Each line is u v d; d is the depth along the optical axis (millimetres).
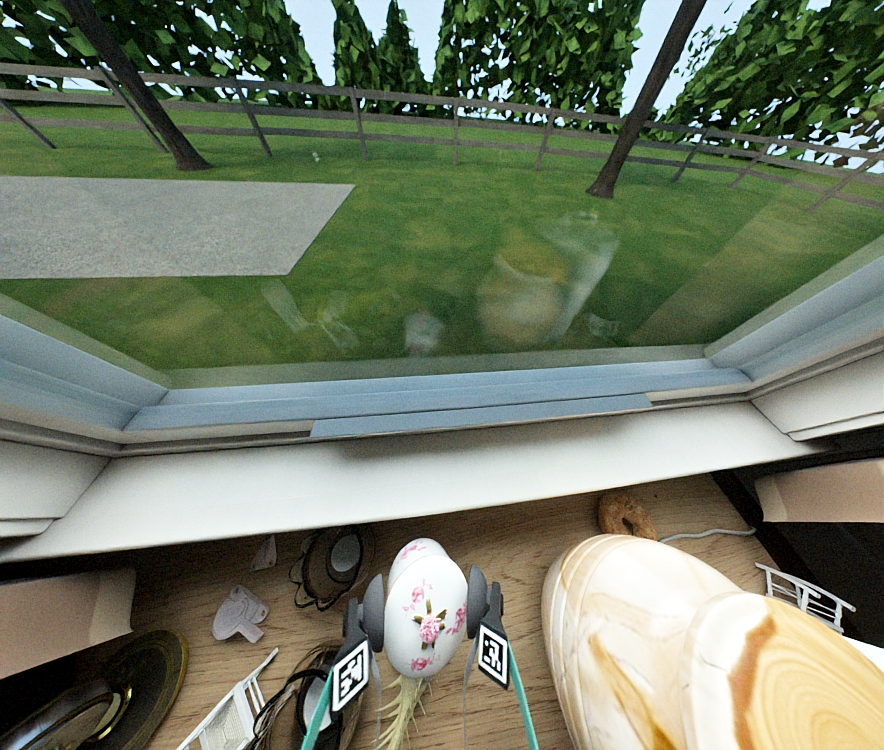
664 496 362
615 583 157
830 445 282
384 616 134
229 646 234
